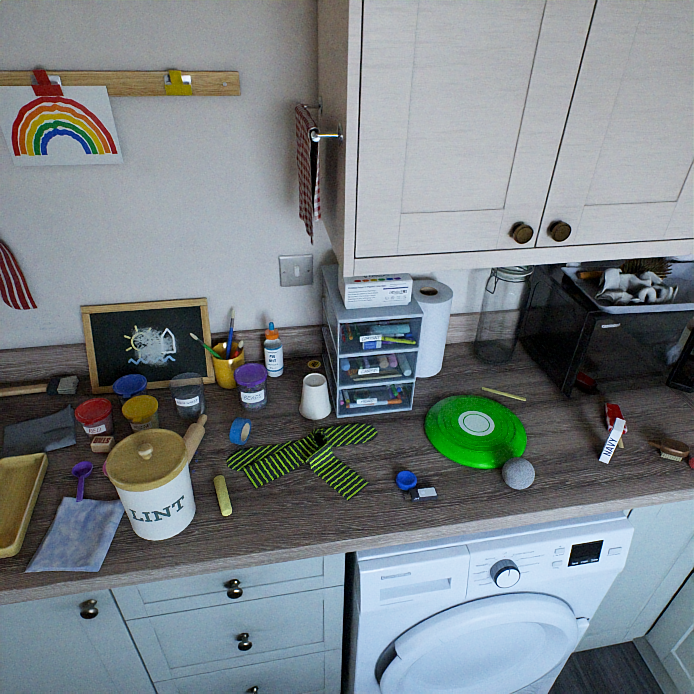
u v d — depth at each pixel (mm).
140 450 906
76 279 1228
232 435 1140
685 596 1416
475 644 1199
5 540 957
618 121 895
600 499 1074
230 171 1150
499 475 1119
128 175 1116
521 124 863
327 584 1093
